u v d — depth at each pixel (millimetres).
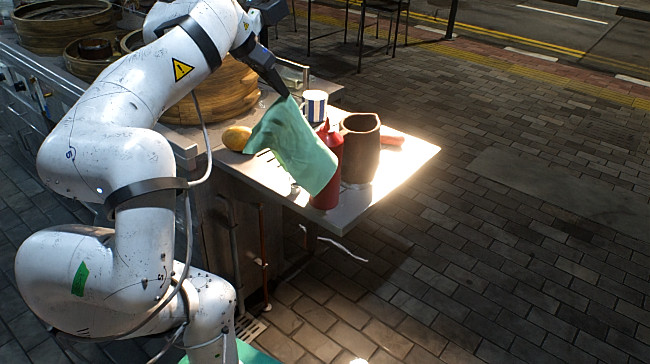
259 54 741
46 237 463
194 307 654
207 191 1393
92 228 475
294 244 2226
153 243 445
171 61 522
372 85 3986
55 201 2428
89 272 433
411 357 1714
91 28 1977
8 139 2966
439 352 1738
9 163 2724
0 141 2941
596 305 1959
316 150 917
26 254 459
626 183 2810
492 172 2850
